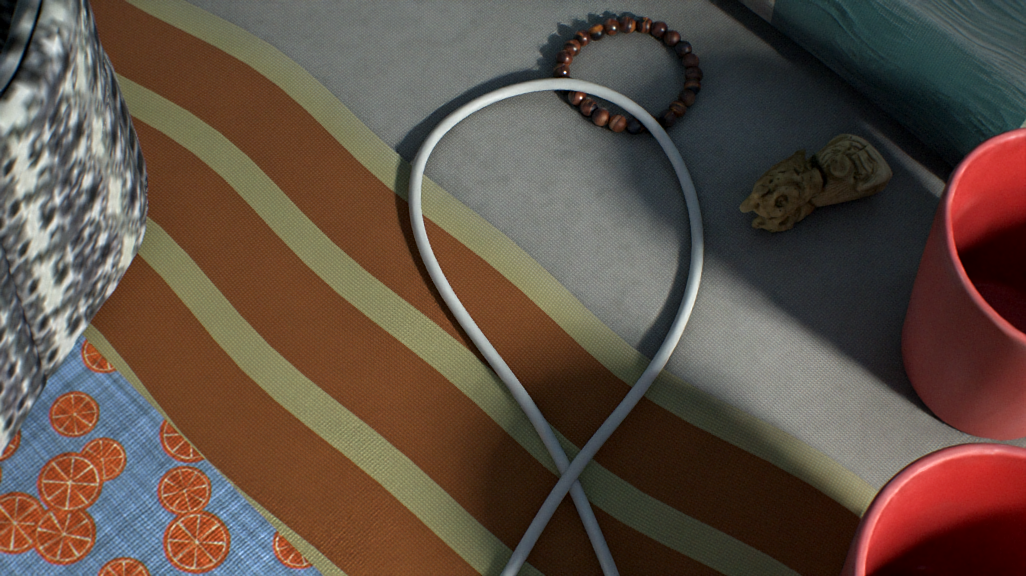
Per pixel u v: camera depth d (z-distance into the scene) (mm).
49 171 476
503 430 576
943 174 666
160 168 620
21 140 443
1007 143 559
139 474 549
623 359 596
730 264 629
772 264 631
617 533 559
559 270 618
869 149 637
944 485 496
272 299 594
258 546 540
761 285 625
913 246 644
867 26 642
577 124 657
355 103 651
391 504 556
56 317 534
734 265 628
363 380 580
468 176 637
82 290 546
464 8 685
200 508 545
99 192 527
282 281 599
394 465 564
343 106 645
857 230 645
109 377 567
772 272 629
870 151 637
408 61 666
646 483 571
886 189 658
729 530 564
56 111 462
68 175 493
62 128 475
